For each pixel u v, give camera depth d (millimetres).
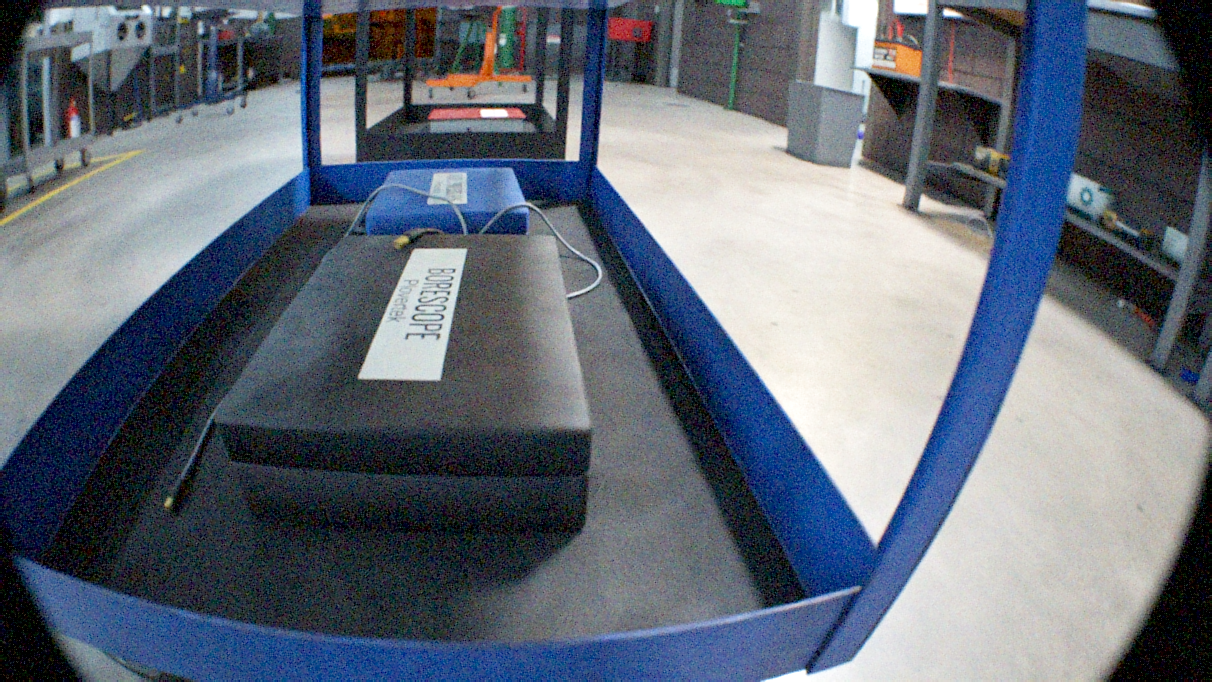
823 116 2394
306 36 813
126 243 1112
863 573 240
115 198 1546
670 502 361
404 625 255
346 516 307
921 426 665
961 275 1251
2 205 1452
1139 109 1143
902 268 1247
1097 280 1407
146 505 285
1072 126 125
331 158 2002
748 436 388
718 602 285
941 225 1723
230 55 7241
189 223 1258
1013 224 137
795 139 2656
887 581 206
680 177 1906
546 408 313
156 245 1102
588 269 722
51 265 960
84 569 216
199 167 1952
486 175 858
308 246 747
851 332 911
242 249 645
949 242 1529
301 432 278
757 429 374
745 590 293
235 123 3352
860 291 1086
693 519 347
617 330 578
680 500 363
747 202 1667
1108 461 559
